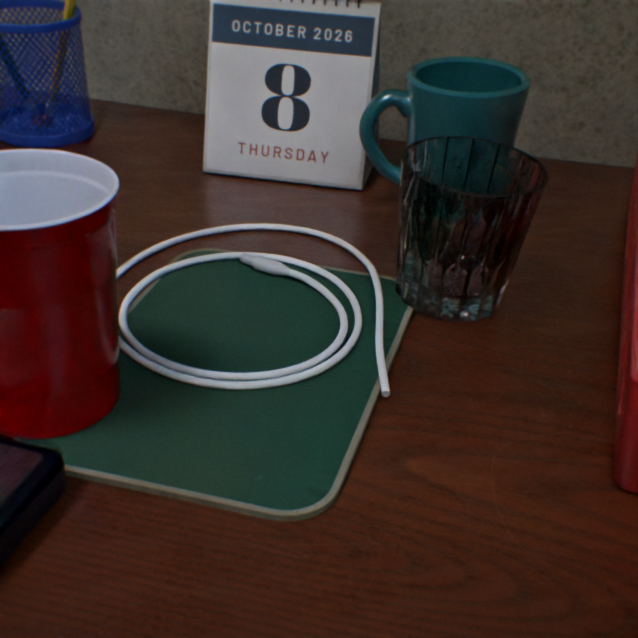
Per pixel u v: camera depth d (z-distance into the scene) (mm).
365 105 743
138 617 396
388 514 449
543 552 432
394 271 651
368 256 668
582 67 794
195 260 641
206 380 522
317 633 391
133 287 622
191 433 490
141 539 432
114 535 434
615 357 568
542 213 734
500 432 504
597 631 397
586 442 500
